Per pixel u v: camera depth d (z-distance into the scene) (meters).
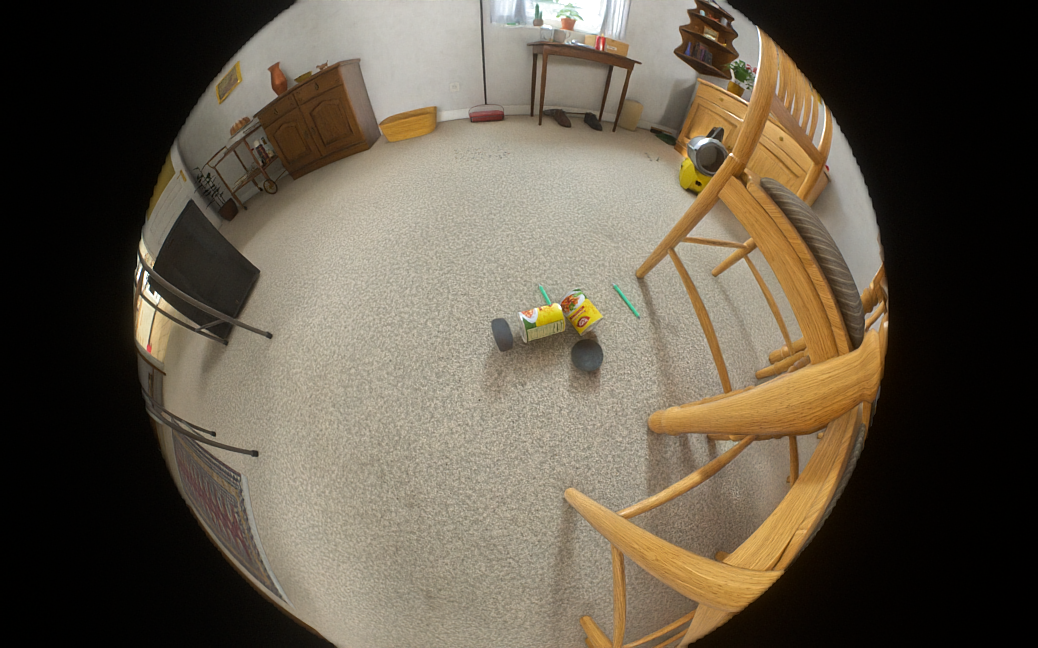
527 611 0.221
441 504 0.367
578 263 0.672
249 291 0.638
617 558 0.174
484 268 0.659
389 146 1.235
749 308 0.603
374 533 0.310
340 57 0.671
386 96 1.135
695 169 0.852
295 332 0.550
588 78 1.210
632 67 0.866
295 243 0.765
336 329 0.560
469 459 0.420
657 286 0.638
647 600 0.192
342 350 0.530
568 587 0.257
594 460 0.415
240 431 0.357
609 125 1.503
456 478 0.398
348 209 0.853
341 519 0.312
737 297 0.627
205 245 0.331
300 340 0.537
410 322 0.574
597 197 0.858
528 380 0.506
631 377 0.504
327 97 0.765
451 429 0.450
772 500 0.244
